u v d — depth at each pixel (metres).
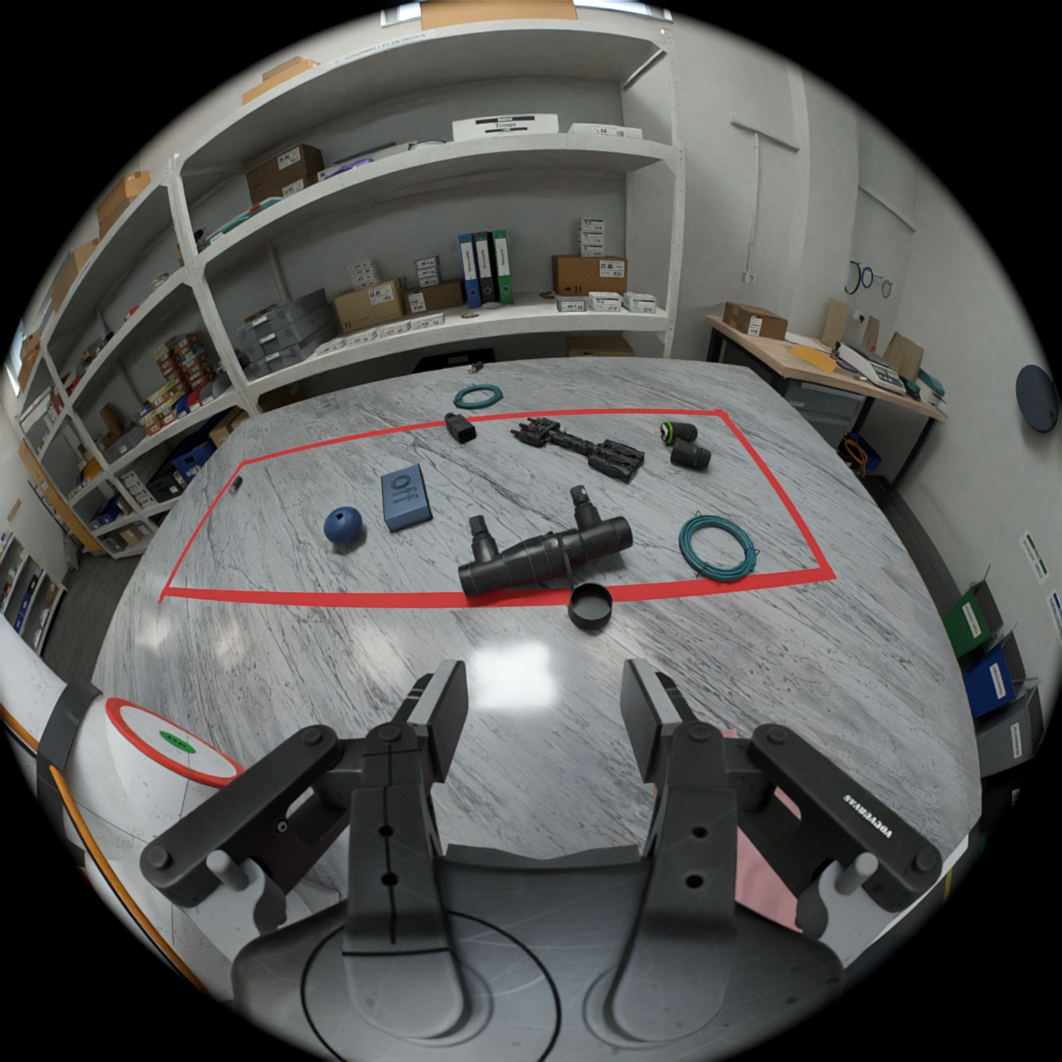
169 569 0.447
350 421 0.687
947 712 0.171
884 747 0.190
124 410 1.276
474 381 0.743
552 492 0.473
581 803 0.234
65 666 0.986
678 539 0.404
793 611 0.321
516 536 0.426
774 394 0.670
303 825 0.050
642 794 0.232
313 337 1.046
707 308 1.363
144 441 1.052
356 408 0.730
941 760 0.137
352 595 0.386
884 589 0.312
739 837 0.179
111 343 0.556
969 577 0.831
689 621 0.333
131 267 0.532
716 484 0.464
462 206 0.991
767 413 0.604
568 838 0.214
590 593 0.363
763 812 0.051
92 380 0.752
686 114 0.517
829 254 0.850
